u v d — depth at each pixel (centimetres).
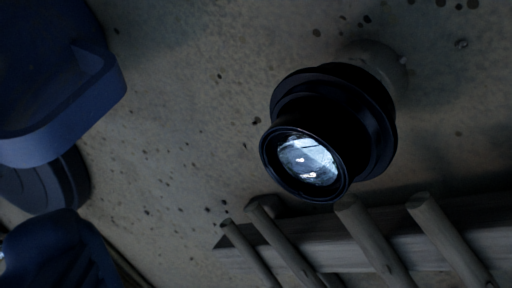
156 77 29.4
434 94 20.7
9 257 11.6
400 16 19.3
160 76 29.1
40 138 21.5
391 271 21.9
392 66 19.9
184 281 46.5
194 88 28.2
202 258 41.6
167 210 39.3
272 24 22.6
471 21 18.1
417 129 22.2
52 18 26.5
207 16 24.3
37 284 10.4
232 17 23.6
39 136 21.5
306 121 17.0
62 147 22.4
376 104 17.2
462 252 19.3
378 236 21.4
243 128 28.3
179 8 24.9
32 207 45.0
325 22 21.1
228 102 27.5
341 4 20.2
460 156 22.0
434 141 22.2
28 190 42.3
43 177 40.0
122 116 34.0
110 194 42.8
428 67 20.1
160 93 30.1
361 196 26.8
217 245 31.5
